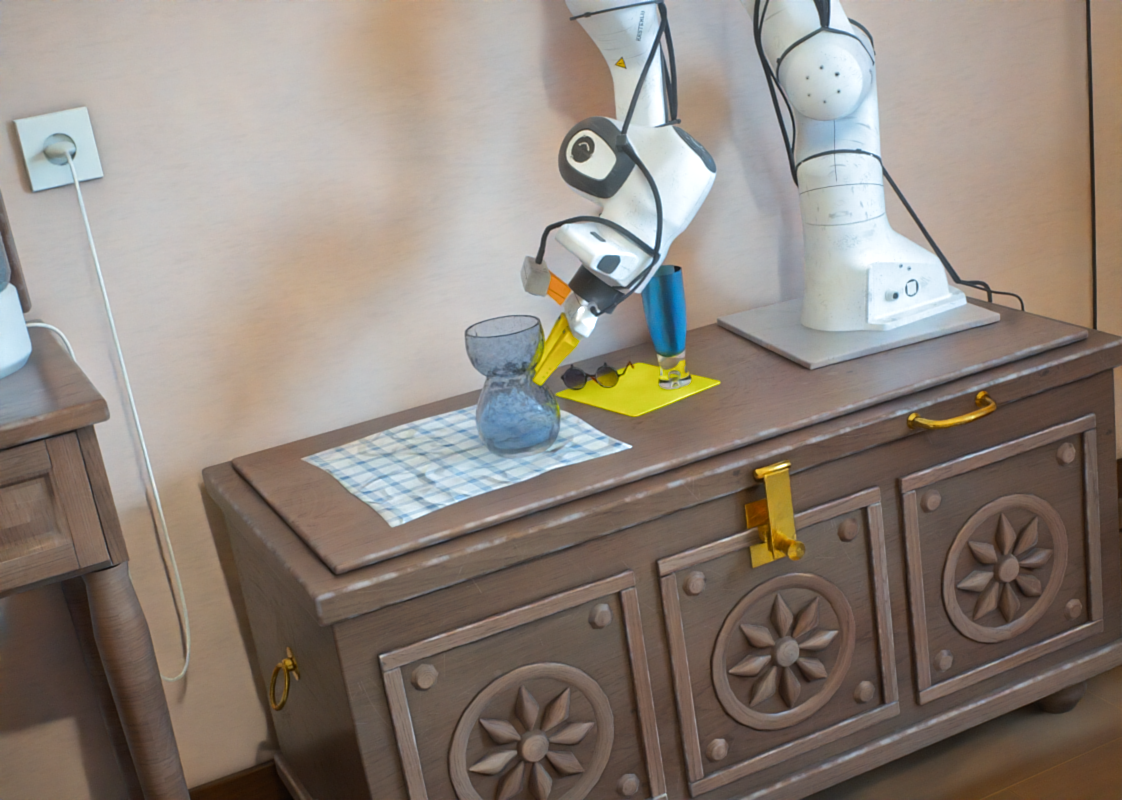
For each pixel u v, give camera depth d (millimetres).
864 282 2090
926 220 2502
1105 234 2669
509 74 2142
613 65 1938
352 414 2167
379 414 2185
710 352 2151
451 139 2130
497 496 1764
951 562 1977
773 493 1800
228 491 1943
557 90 2178
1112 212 2664
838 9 1991
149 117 1954
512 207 2193
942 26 2424
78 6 1886
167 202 1989
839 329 2118
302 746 2013
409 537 1689
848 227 2082
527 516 1728
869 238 2092
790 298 2428
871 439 1862
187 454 2082
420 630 1684
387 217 2119
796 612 1896
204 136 1988
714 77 2277
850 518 1895
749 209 2357
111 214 1963
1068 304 2673
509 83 2145
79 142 1914
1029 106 2533
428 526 1710
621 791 1845
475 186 2162
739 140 2321
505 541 1686
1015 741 2141
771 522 1809
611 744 1823
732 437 1832
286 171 2044
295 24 2002
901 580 1955
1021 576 2033
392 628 1669
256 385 2099
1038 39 2508
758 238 2376
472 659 1720
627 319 2315
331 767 1867
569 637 1767
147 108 1950
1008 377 1931
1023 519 2017
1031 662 2087
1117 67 2591
